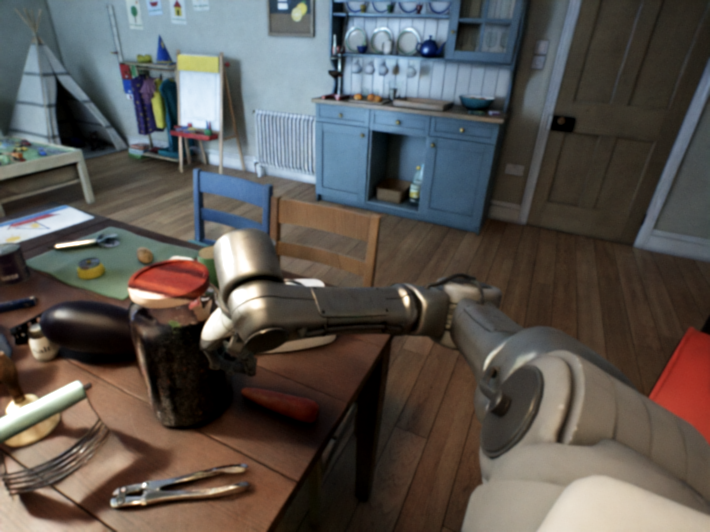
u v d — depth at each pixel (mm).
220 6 3949
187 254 1261
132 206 3591
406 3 3184
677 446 221
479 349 416
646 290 2646
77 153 3391
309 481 1177
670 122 2813
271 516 586
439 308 584
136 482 621
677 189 2950
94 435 690
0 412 724
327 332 485
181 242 1338
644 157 2968
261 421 731
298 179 4358
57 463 641
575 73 2936
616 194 3143
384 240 3159
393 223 3454
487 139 2951
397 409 1725
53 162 3236
